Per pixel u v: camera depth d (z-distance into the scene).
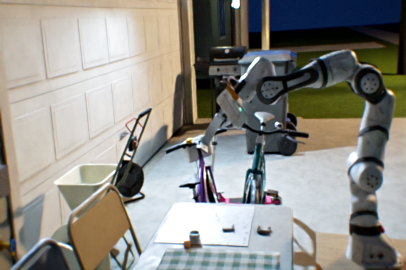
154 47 6.074
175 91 7.138
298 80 1.855
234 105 1.993
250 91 1.966
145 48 5.717
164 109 6.515
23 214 3.175
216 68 7.088
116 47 4.779
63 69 3.702
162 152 6.171
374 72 1.800
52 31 3.548
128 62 5.129
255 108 5.682
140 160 5.510
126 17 5.086
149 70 5.854
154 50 6.084
